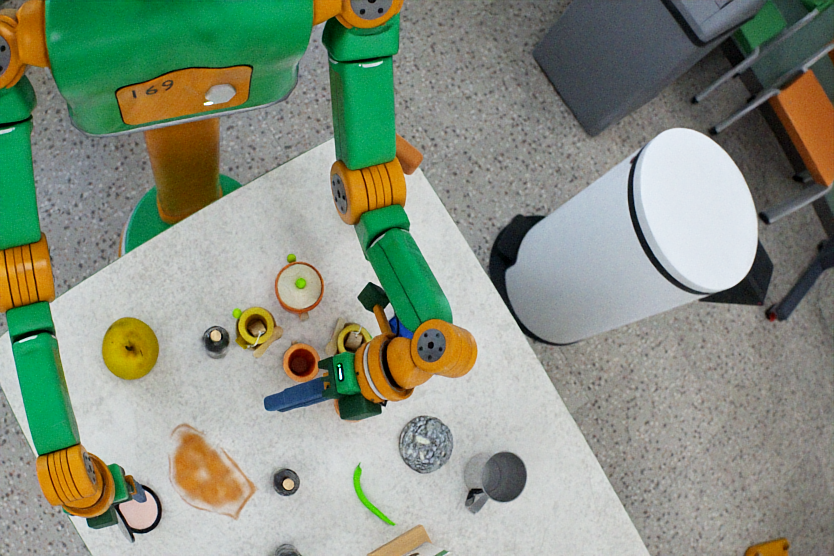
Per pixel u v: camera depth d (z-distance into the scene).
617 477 1.783
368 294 0.697
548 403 1.078
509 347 1.082
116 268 0.939
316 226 1.040
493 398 1.054
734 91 2.309
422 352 0.620
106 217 1.565
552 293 1.575
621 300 1.374
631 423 1.833
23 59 0.464
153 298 0.945
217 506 0.903
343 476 0.963
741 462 1.921
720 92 2.279
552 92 2.024
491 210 1.861
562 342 1.790
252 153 1.710
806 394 2.074
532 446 1.054
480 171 1.880
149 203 1.426
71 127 1.586
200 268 0.975
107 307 0.922
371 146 0.664
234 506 0.909
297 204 1.040
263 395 0.959
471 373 1.054
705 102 2.235
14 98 0.481
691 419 1.897
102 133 0.606
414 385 0.653
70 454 0.532
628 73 1.712
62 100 1.594
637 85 1.708
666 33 1.513
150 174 1.621
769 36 1.792
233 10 0.496
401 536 0.951
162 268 0.959
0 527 1.310
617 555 1.050
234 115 1.720
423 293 0.640
